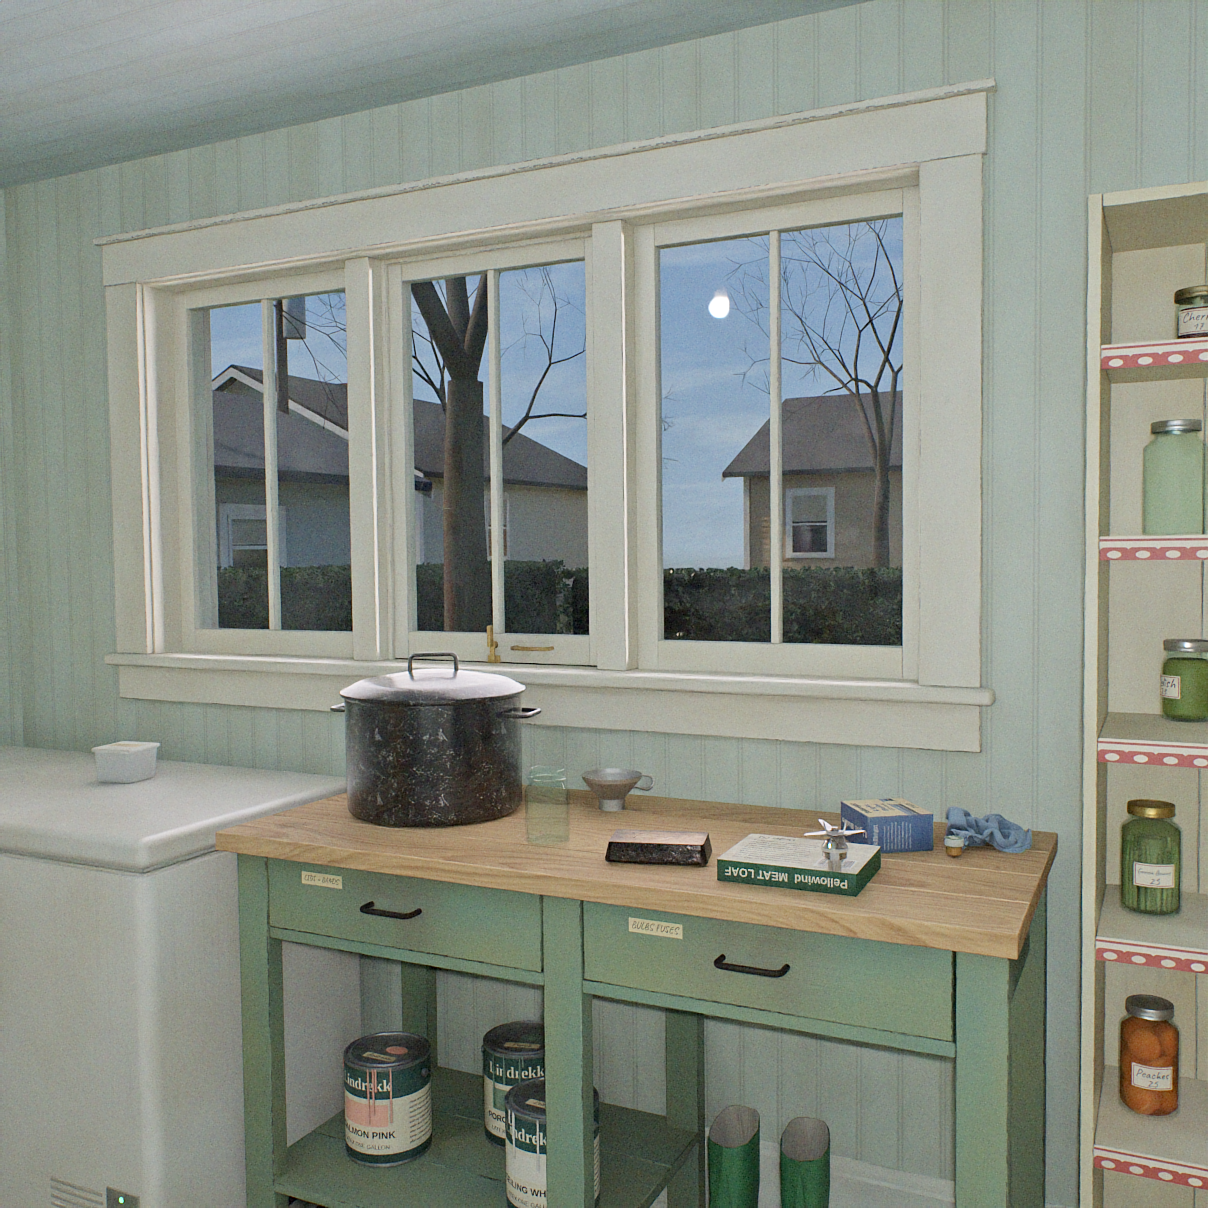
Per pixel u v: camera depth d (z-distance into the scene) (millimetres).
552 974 1882
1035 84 2043
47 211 3135
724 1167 2034
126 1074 2123
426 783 2130
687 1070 2335
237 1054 2293
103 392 3076
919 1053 2214
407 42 2312
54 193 3120
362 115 2671
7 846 2233
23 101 2591
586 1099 1880
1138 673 1986
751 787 2336
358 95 2578
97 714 3144
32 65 2401
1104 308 1785
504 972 1927
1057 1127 2111
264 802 2380
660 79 2349
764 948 1721
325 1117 2536
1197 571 1939
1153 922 1810
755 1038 2359
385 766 2142
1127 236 1864
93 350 3084
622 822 2172
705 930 1761
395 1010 2753
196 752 2992
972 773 2147
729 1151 2033
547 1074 1895
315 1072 2504
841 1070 2283
